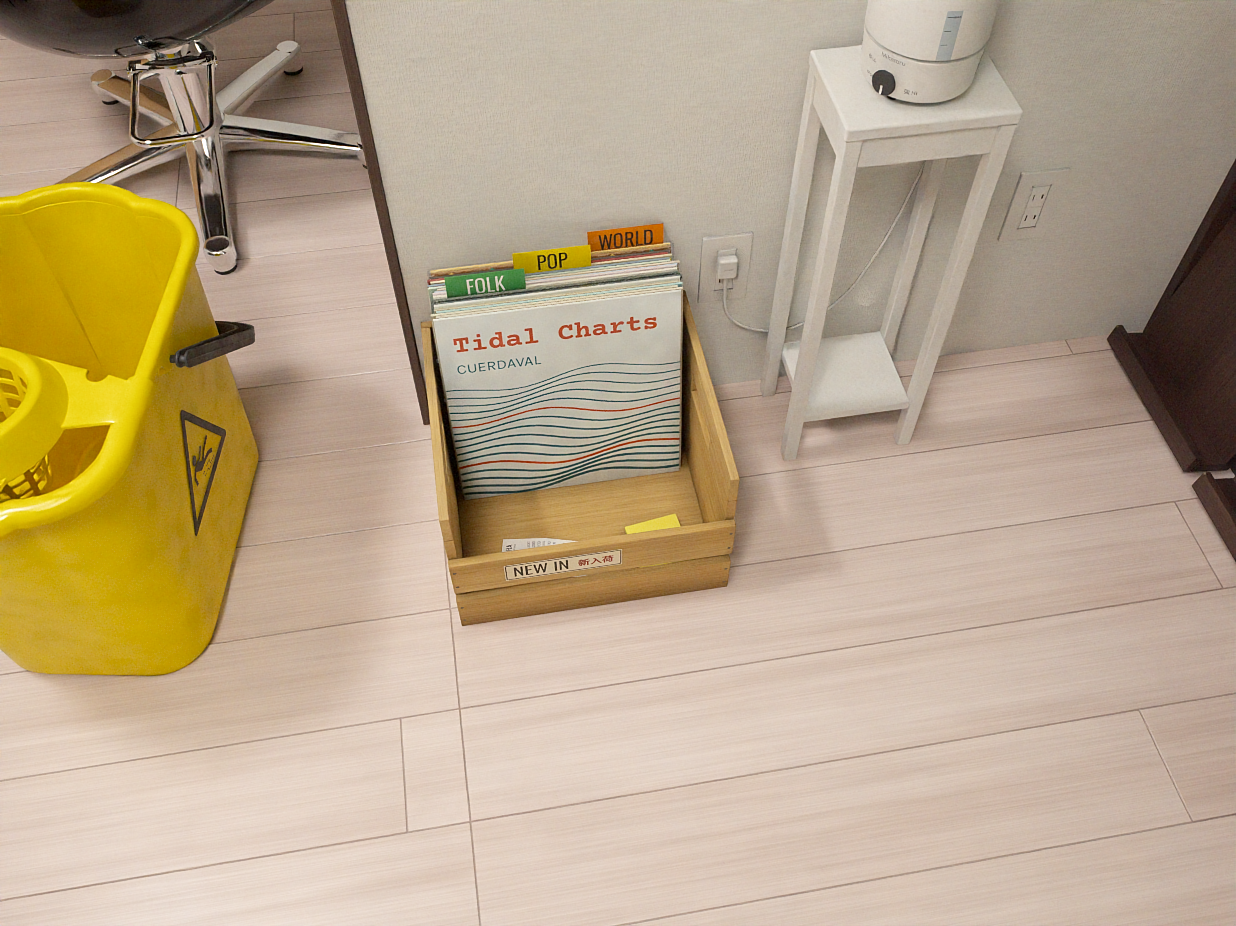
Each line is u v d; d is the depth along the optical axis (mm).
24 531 1148
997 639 1508
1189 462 1638
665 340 1489
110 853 1334
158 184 2047
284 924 1287
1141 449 1699
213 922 1288
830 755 1411
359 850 1338
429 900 1304
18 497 1215
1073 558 1584
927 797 1379
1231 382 1638
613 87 1308
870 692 1462
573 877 1320
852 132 1210
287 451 1689
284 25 2347
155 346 1238
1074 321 1800
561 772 1396
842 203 1291
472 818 1361
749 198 1478
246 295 1881
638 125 1356
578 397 1529
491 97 1291
